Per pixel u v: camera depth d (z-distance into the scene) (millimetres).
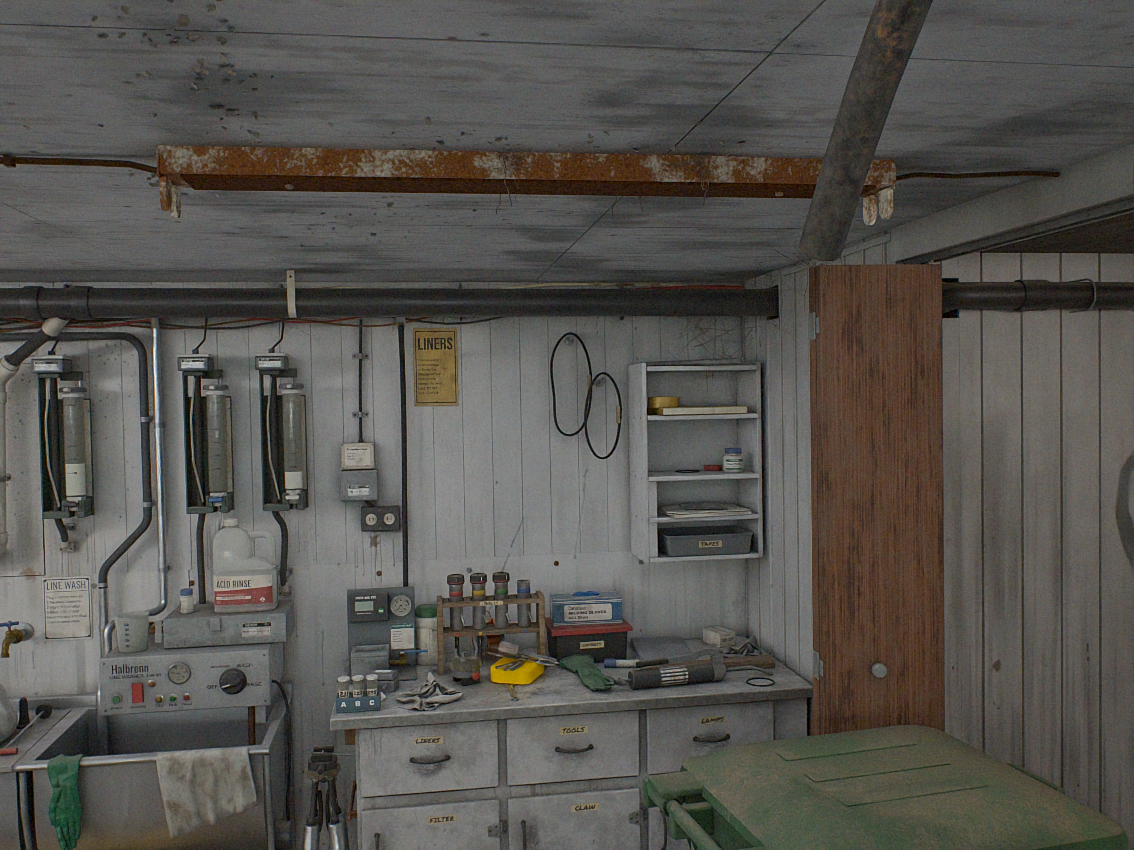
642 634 3559
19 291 2898
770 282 3100
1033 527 2748
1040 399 2741
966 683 2728
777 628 3315
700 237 2531
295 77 1217
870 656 2338
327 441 3365
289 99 1305
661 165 1649
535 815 2881
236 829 2841
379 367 3386
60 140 1485
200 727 3257
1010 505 2735
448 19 1043
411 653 3269
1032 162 1750
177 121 1396
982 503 2725
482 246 2619
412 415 3408
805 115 1427
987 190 1995
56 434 3124
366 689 3024
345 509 3382
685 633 3584
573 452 3500
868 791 1815
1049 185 1839
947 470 2702
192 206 2007
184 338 3282
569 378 3491
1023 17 1063
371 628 3246
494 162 1605
